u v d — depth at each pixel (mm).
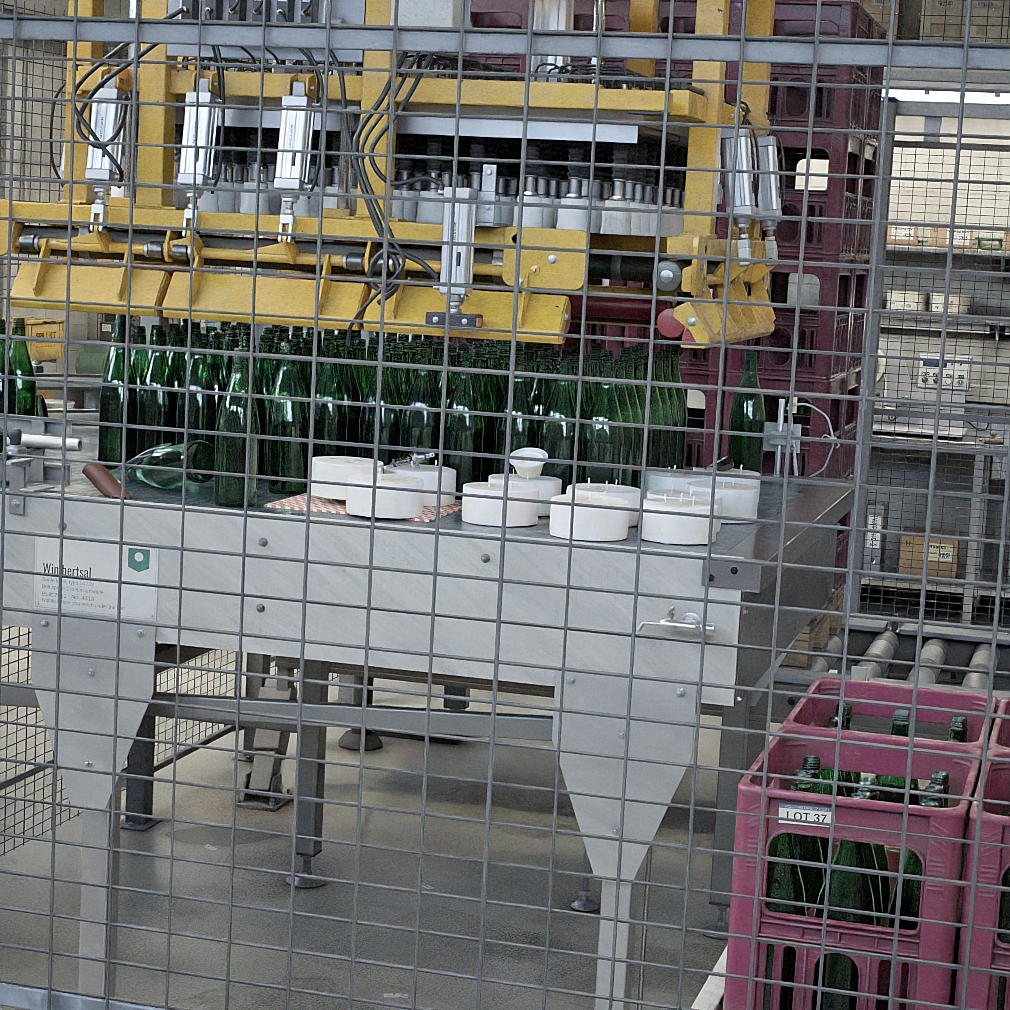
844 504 5143
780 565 1508
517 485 4311
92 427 5677
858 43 1460
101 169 4510
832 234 6052
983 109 7845
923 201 10391
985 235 10330
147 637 4299
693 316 4420
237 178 4869
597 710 4062
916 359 1470
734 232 5117
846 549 6900
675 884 5833
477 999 1606
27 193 15968
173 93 4540
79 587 4333
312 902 5514
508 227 4332
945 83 9855
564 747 4088
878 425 10080
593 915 1577
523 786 1581
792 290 10609
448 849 6046
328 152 1568
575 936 5358
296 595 4209
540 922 5452
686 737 4021
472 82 4359
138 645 4307
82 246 4600
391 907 5508
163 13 4496
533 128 4425
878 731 6026
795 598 4666
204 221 4521
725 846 5380
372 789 6641
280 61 4625
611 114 4379
